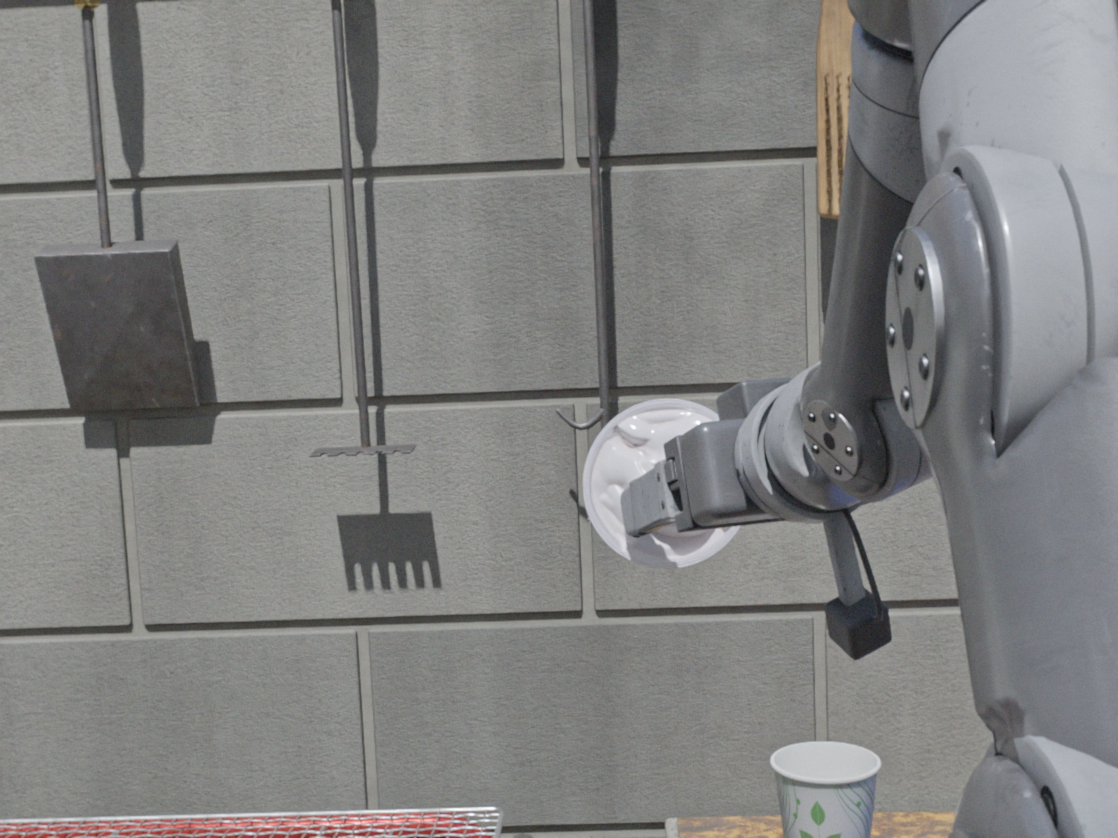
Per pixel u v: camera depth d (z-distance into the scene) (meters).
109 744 1.254
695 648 1.223
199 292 1.202
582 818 1.245
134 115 1.186
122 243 1.151
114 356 1.175
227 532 1.226
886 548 1.206
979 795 0.322
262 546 1.226
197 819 1.020
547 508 1.213
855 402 0.576
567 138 1.179
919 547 1.205
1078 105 0.345
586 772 1.240
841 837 1.005
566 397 1.206
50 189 1.201
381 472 1.214
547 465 1.208
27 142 1.192
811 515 0.670
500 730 1.238
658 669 1.226
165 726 1.250
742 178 1.173
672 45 1.162
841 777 1.065
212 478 1.221
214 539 1.227
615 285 1.187
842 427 0.587
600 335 1.148
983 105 0.360
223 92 1.180
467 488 1.213
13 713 1.253
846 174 0.531
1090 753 0.302
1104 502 0.314
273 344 1.205
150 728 1.250
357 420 1.210
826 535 0.681
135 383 1.186
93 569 1.235
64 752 1.256
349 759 1.247
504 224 1.185
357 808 1.252
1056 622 0.315
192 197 1.192
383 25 1.169
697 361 1.193
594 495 0.834
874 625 0.674
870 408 0.575
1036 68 0.352
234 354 1.207
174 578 1.233
